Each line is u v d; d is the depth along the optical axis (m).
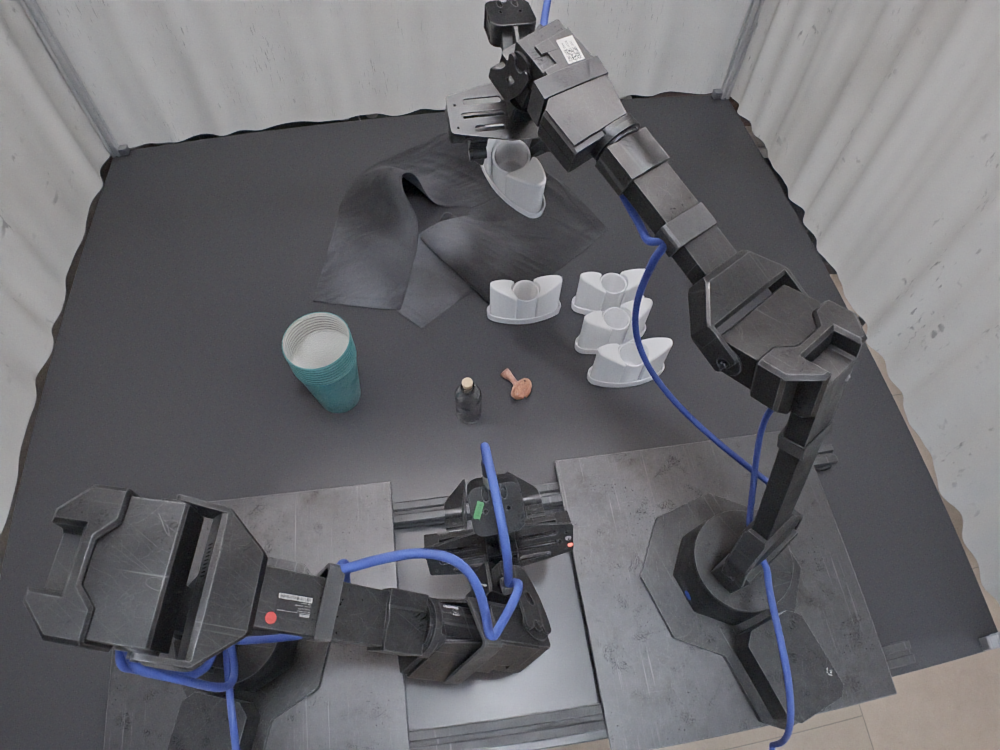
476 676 0.728
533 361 0.959
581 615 0.764
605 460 0.834
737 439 0.847
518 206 0.708
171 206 1.151
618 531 0.783
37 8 0.941
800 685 0.634
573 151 0.456
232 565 0.365
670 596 0.731
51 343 0.980
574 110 0.456
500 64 0.521
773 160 1.193
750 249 1.080
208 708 0.628
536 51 0.465
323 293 1.029
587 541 0.776
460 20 1.122
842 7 0.907
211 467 0.870
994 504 0.755
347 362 0.801
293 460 0.876
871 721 1.395
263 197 1.157
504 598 0.518
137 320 1.009
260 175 1.190
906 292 0.875
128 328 1.001
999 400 0.730
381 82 1.213
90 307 1.026
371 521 0.792
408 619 0.428
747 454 0.835
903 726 1.384
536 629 0.486
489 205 1.132
